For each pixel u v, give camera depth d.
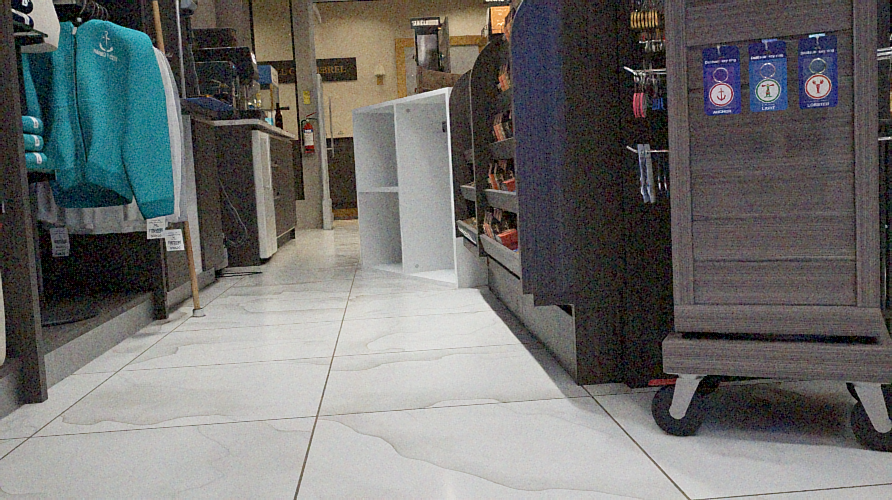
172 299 3.650
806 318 1.475
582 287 1.927
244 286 4.251
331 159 10.945
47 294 3.202
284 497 1.403
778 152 1.478
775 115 1.474
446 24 6.495
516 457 1.536
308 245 6.618
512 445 1.603
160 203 2.914
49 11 2.620
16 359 2.076
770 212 1.493
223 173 5.182
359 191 4.640
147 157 2.895
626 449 1.547
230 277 4.686
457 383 2.091
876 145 1.405
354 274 4.514
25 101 2.642
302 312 3.328
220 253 4.469
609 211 1.918
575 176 1.906
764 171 1.502
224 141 5.167
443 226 4.316
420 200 4.246
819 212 1.473
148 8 5.074
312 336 2.813
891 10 3.694
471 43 11.422
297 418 1.861
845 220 1.446
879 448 1.464
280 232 6.206
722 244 1.531
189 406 2.010
